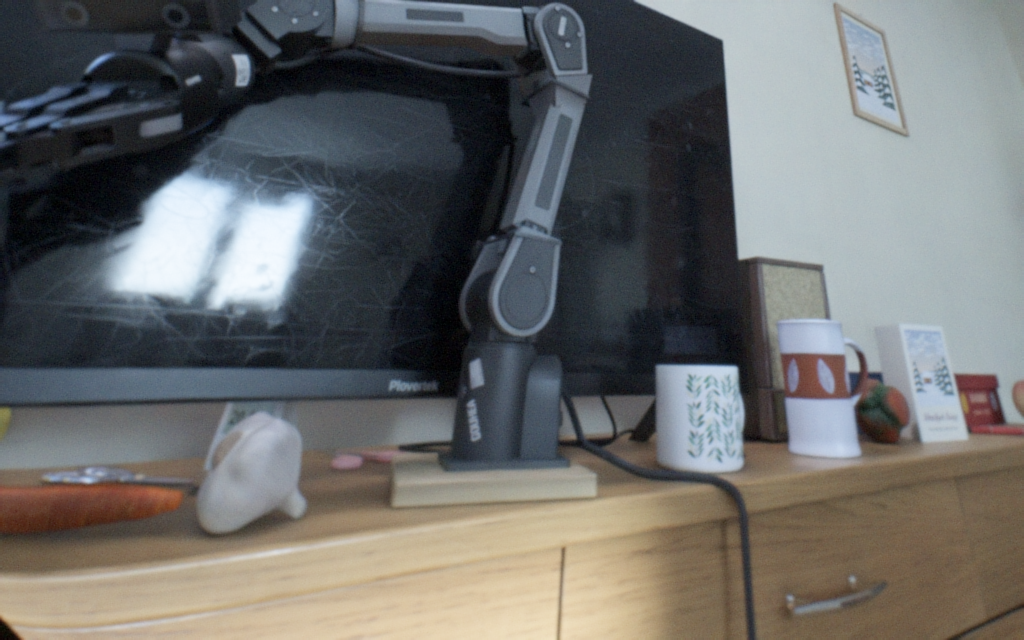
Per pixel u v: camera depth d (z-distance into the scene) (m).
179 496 0.345
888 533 0.624
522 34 0.663
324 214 0.565
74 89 0.369
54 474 0.472
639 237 0.792
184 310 0.473
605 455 0.511
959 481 0.734
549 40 0.659
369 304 0.558
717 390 0.585
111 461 0.599
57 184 0.457
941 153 2.142
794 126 1.617
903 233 1.751
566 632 0.402
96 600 0.274
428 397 0.559
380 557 0.345
